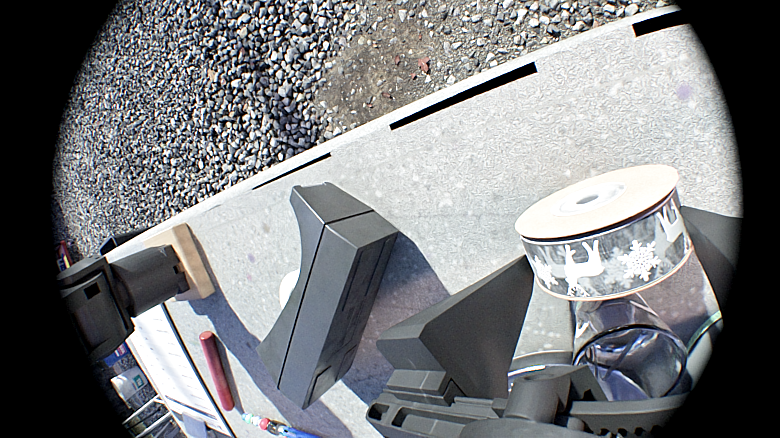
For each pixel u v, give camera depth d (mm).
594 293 108
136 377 2685
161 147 1501
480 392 110
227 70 1177
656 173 114
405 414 113
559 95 150
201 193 1469
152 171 1608
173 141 1462
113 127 1689
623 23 132
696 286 145
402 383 112
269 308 292
